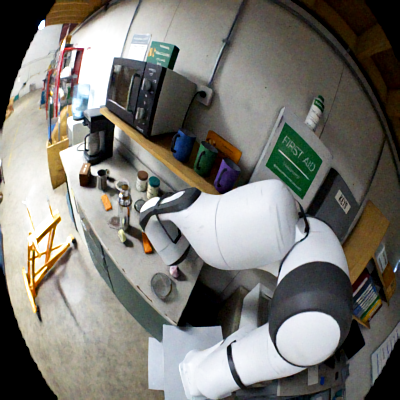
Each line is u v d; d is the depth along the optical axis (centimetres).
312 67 45.9
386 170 33.1
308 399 43.6
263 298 87.0
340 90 41.7
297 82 53.2
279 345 8.7
